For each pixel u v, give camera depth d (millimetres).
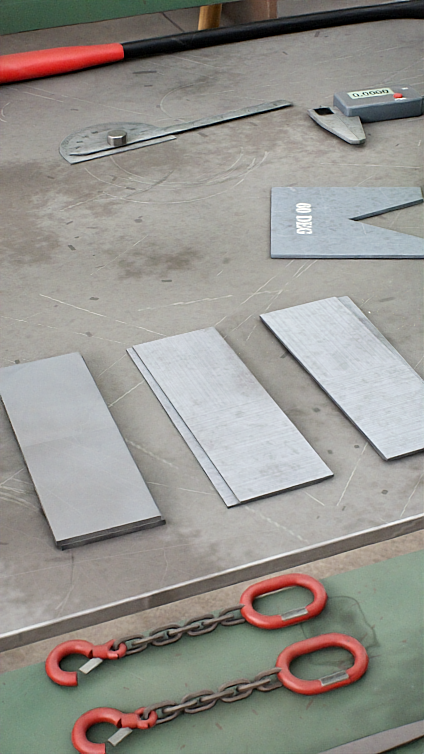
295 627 1484
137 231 835
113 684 1417
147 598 549
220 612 1486
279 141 954
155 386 680
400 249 799
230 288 769
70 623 540
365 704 1384
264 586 1523
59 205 871
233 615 1484
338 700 1390
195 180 899
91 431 639
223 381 680
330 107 988
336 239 812
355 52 1113
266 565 566
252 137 961
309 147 943
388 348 705
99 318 743
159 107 1016
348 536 577
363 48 1121
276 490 601
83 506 590
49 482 605
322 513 591
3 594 550
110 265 797
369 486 607
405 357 701
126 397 674
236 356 700
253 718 1371
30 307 756
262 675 1402
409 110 982
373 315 739
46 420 648
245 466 617
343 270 785
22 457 632
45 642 1744
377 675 1419
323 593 1510
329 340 710
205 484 611
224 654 1451
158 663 1441
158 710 1384
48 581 557
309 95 1030
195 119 993
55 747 1345
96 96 1039
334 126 956
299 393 674
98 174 912
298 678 1400
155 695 1402
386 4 1178
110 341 722
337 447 633
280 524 585
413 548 1887
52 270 793
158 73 1080
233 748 1338
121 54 1091
